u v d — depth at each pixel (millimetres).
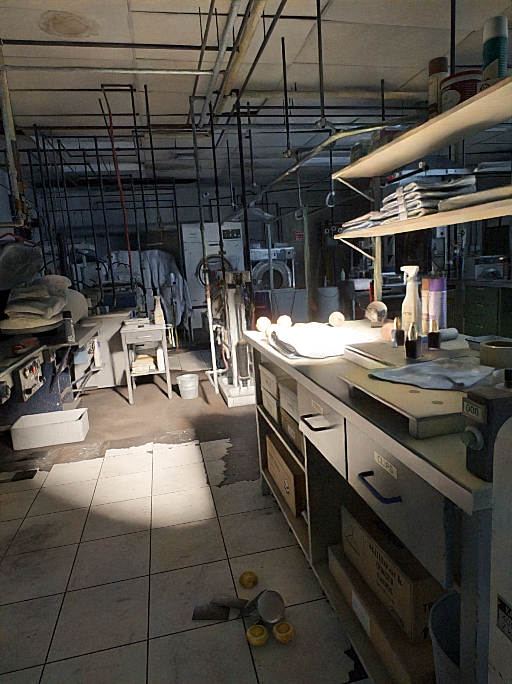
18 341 3517
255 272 7613
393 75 3809
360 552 1343
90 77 3455
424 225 1704
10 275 3540
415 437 805
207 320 4473
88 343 3864
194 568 1830
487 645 697
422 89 4218
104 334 4620
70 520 2257
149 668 1382
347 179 8772
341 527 1573
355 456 1015
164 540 2034
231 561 1857
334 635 1456
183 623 1549
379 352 1316
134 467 2822
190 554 1921
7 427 3589
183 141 5343
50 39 2835
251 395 3921
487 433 620
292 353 1550
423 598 1094
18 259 3484
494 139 6331
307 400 1328
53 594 1738
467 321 4683
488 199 1231
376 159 1856
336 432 1118
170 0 2551
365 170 2075
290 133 5364
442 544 707
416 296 1879
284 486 1992
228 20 2273
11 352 2741
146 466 2825
